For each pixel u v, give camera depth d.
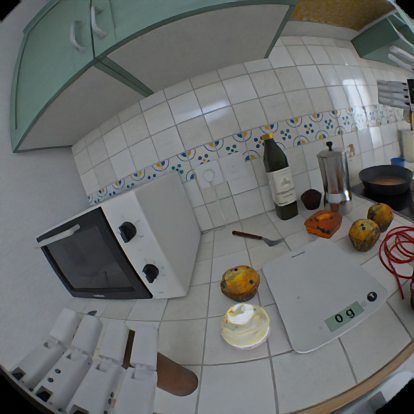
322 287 0.208
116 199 0.263
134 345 0.064
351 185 0.508
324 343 0.121
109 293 0.336
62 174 0.526
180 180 0.543
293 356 0.135
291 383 0.096
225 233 0.567
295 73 0.448
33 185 0.373
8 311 0.131
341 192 0.362
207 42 0.299
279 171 0.451
